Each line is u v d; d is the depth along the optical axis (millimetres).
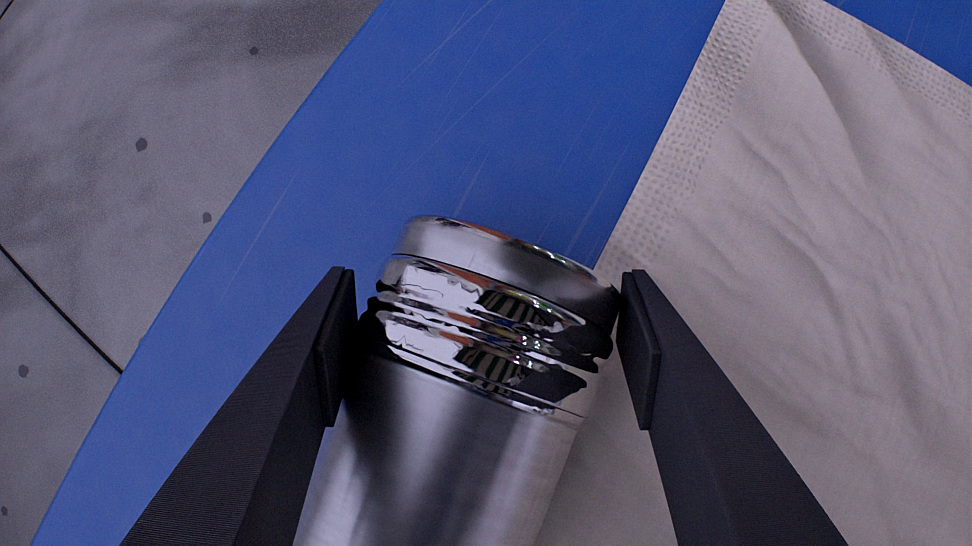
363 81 196
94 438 185
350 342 150
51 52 1376
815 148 181
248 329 187
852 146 180
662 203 182
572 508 170
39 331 1256
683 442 109
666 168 183
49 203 1304
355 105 195
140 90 1326
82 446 186
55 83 1358
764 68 186
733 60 187
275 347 123
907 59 183
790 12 188
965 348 167
